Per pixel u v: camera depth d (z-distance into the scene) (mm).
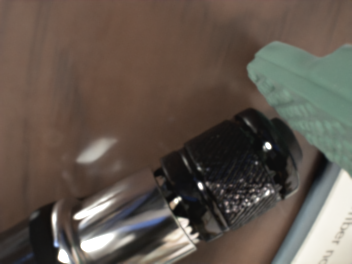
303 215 109
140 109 86
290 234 113
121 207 72
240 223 75
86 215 73
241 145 72
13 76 75
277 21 83
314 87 50
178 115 88
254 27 82
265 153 71
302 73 54
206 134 78
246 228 110
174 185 71
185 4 77
